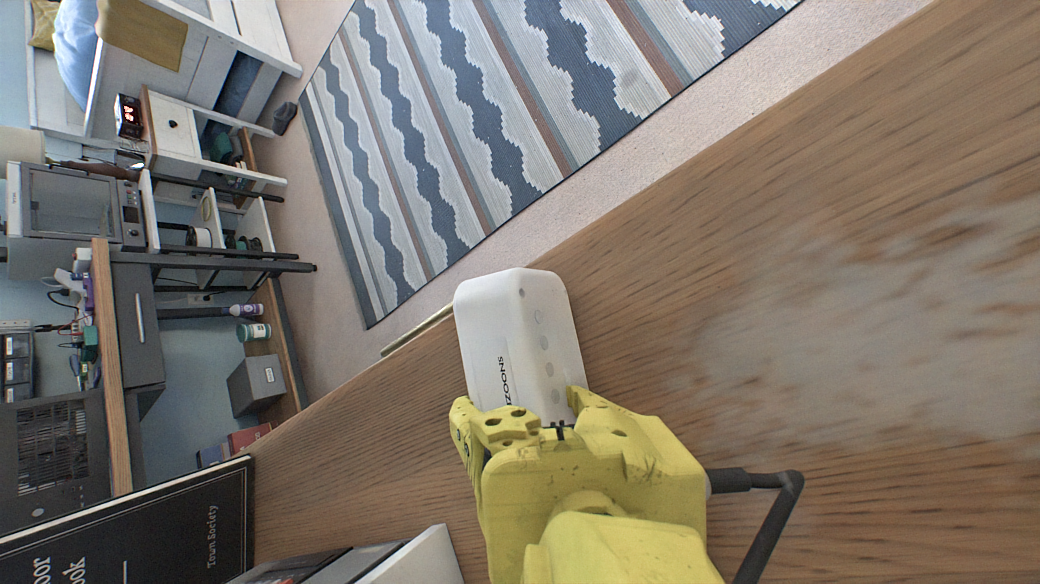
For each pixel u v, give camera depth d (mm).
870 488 153
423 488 315
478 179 1307
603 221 220
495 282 179
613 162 1025
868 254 153
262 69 2022
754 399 176
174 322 1910
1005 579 132
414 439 321
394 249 1589
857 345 155
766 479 120
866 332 153
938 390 142
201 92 1964
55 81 1967
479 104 1302
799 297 166
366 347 1723
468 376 184
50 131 1841
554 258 239
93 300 1269
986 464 135
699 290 190
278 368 1762
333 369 1895
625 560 58
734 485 119
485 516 100
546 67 1143
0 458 977
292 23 2134
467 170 1337
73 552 382
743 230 178
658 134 955
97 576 397
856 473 155
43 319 1569
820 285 162
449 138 1390
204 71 1878
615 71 1015
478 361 178
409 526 326
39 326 1507
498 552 100
